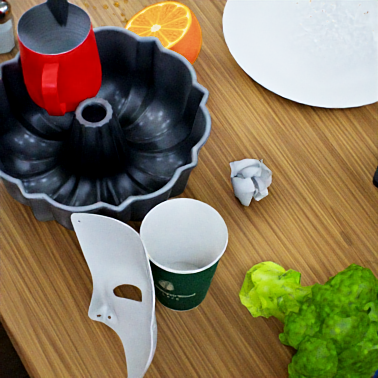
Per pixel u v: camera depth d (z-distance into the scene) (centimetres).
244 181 122.3
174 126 127.7
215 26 140.0
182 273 106.2
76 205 122.7
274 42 137.8
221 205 124.0
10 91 125.5
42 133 128.6
